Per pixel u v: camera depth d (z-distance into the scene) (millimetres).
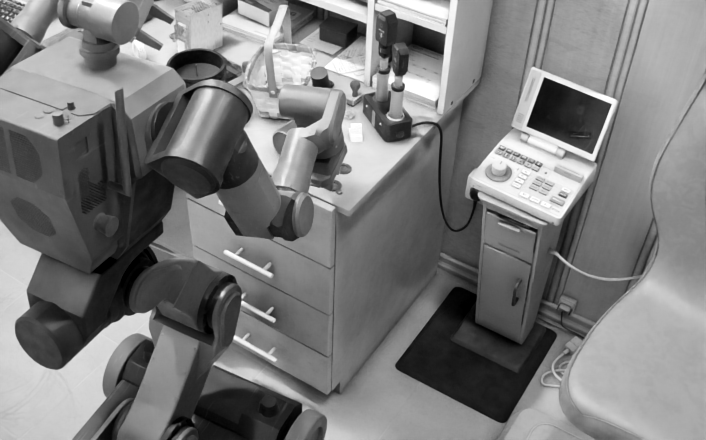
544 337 2491
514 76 2143
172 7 2404
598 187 2195
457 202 2514
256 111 2031
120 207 1286
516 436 2165
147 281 1462
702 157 1718
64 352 1342
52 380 2310
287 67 2071
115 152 1226
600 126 1961
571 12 1948
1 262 2641
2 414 2216
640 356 1811
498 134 2281
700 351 1828
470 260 2627
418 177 2164
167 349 1846
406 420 2268
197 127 1166
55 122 1117
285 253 1959
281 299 2083
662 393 1732
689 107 1695
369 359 2419
